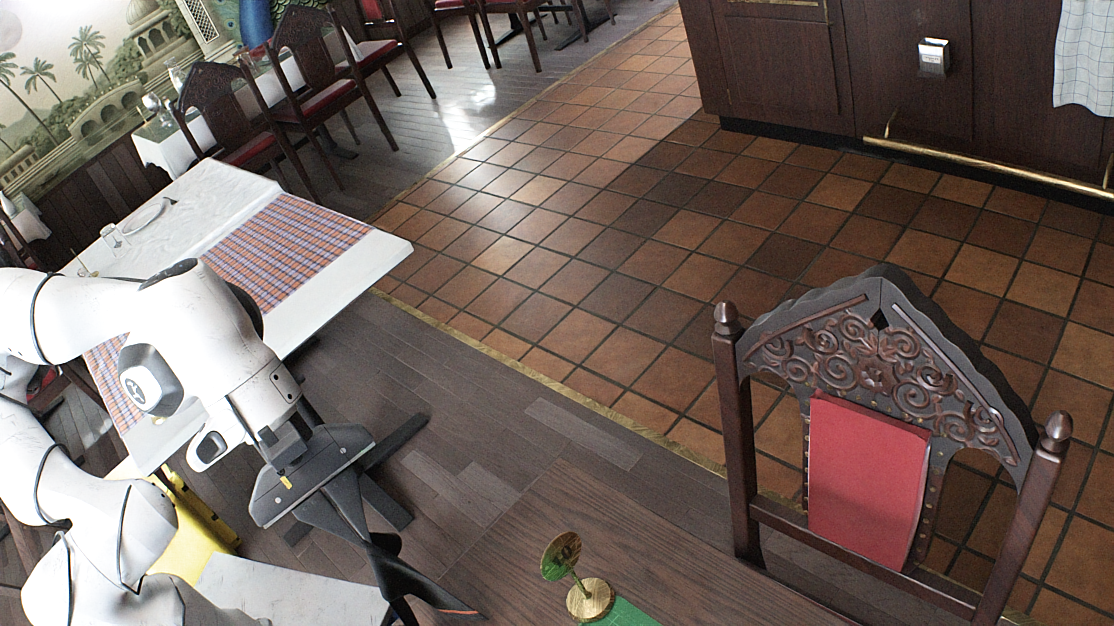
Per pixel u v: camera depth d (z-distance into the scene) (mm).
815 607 712
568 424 2054
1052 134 1861
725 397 925
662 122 3227
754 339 829
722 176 2743
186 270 615
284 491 673
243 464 2382
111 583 766
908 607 1345
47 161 4170
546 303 2501
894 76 2175
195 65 3011
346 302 1506
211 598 1139
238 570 1170
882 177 2428
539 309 2489
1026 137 1940
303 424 682
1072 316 1705
